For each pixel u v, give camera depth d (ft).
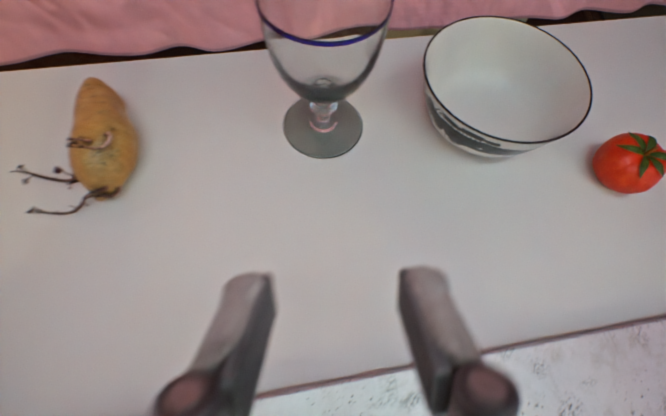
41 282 0.904
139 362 0.837
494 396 0.197
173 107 1.158
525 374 0.822
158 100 1.167
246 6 1.164
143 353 0.845
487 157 1.132
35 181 1.022
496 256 0.991
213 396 0.207
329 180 1.069
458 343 0.237
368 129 1.157
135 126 1.119
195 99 1.176
